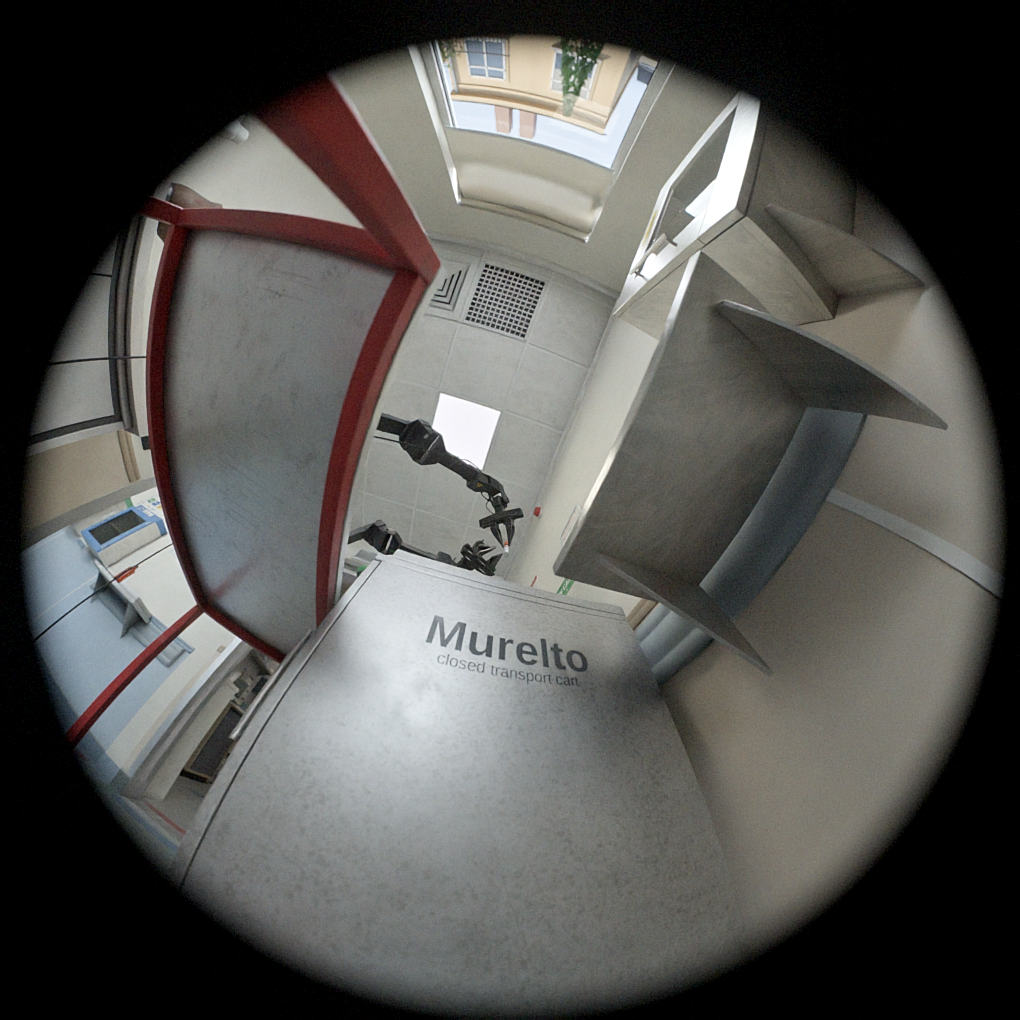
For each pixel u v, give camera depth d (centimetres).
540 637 39.6
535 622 42.6
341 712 19.2
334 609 30.1
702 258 15.0
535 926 6.6
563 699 30.0
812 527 22.7
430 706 24.0
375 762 16.5
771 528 28.5
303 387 18.5
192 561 31.0
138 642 52.8
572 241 97.2
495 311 151.0
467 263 130.8
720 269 15.3
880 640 10.4
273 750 12.8
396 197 6.3
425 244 10.9
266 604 35.1
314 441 21.3
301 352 16.8
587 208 70.5
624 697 32.4
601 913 7.5
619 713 29.6
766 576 27.7
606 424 116.5
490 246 118.8
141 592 71.0
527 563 193.9
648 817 16.4
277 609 35.4
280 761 12.3
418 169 54.1
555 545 141.4
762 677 23.7
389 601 35.4
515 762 20.9
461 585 44.9
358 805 12.5
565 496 150.8
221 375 16.2
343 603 31.6
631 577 30.4
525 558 206.2
